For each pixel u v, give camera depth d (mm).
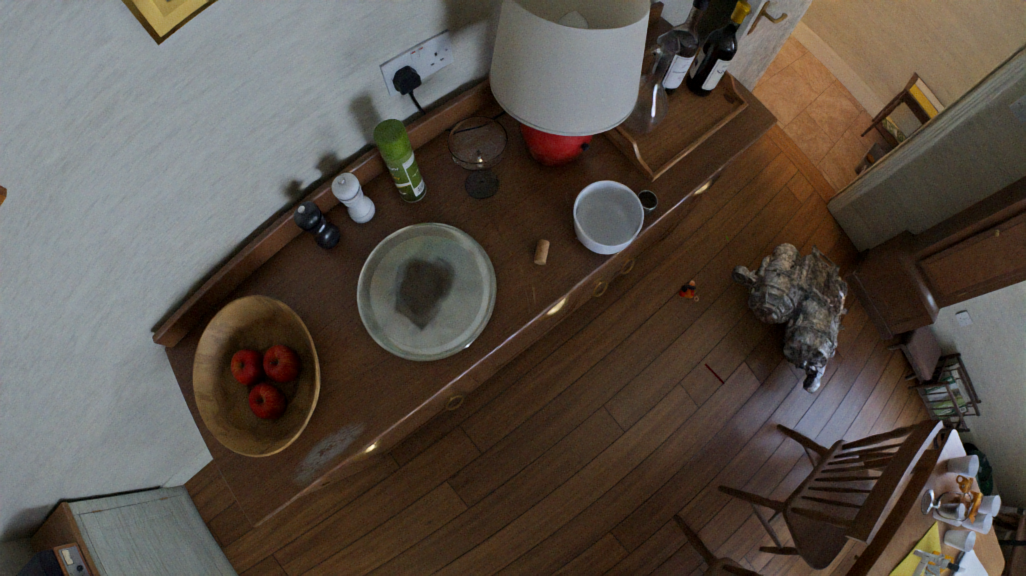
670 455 1553
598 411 1604
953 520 655
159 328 728
